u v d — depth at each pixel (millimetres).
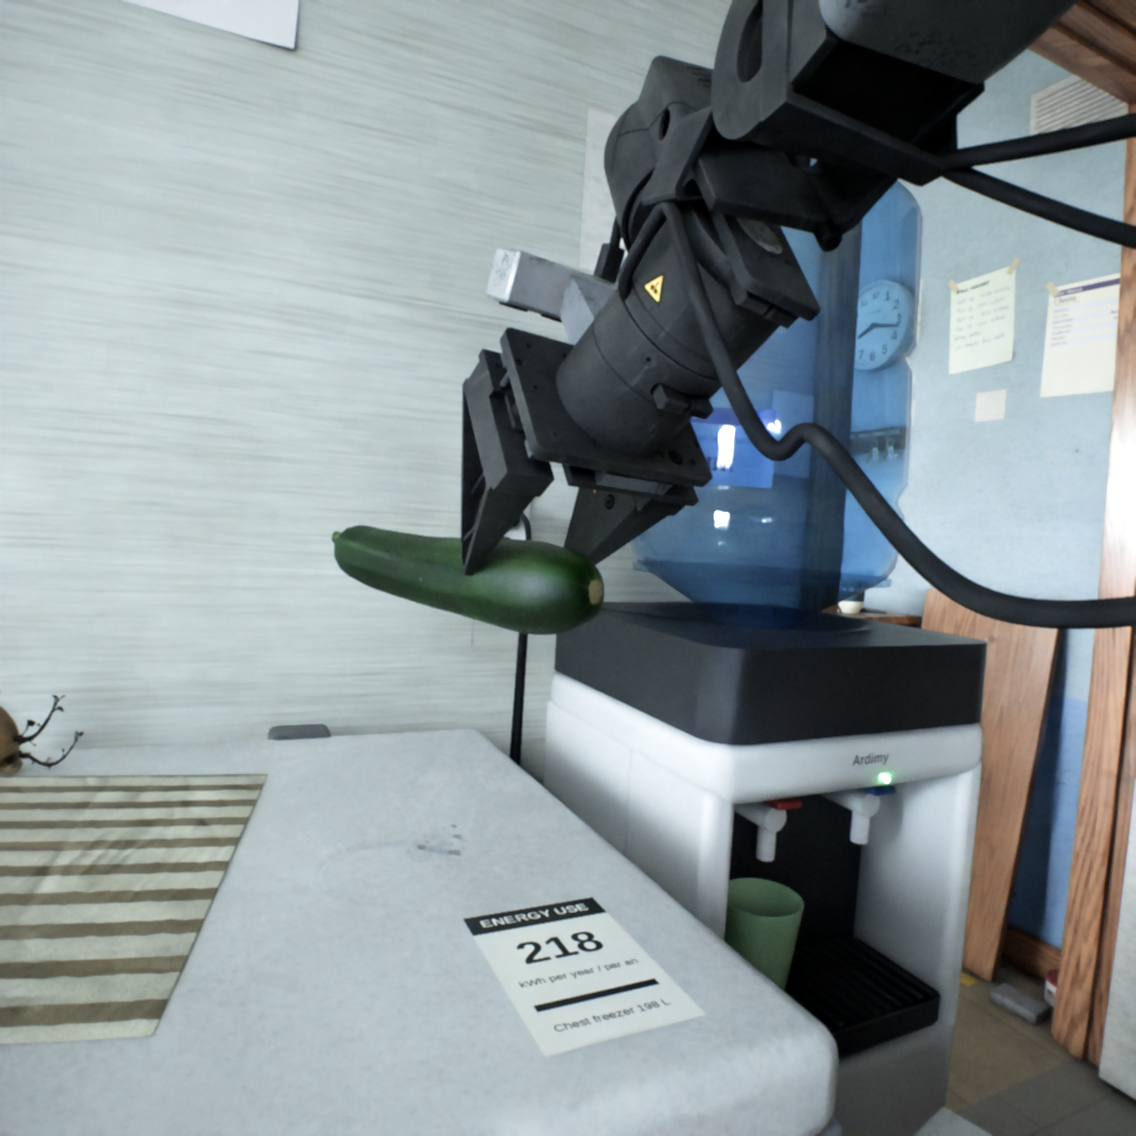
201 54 699
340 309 768
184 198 702
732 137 239
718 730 556
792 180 282
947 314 2162
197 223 708
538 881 432
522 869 446
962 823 673
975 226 2081
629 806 656
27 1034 273
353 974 330
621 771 671
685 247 261
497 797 563
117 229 680
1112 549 1525
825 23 193
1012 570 1956
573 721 765
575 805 754
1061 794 1812
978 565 2048
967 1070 1479
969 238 2098
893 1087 650
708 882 555
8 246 646
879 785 667
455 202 811
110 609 698
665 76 308
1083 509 1792
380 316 785
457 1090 264
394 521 805
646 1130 266
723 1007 322
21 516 663
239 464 738
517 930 376
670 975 344
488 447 341
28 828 450
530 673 882
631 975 342
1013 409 1967
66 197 662
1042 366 1896
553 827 512
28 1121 234
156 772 568
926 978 694
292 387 754
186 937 348
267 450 748
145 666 713
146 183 688
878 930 749
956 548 2114
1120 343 1520
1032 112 1920
